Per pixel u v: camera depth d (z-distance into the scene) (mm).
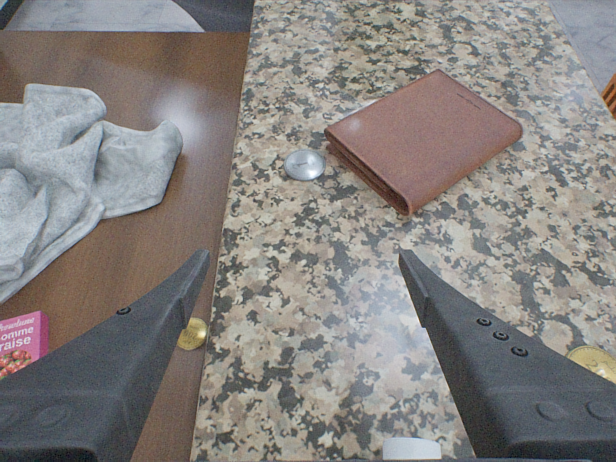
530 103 321
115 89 556
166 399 343
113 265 411
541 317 225
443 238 252
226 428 194
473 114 288
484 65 346
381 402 201
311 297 230
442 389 204
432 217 261
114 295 393
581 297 232
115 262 413
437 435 193
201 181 471
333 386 204
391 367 210
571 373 90
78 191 415
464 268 241
